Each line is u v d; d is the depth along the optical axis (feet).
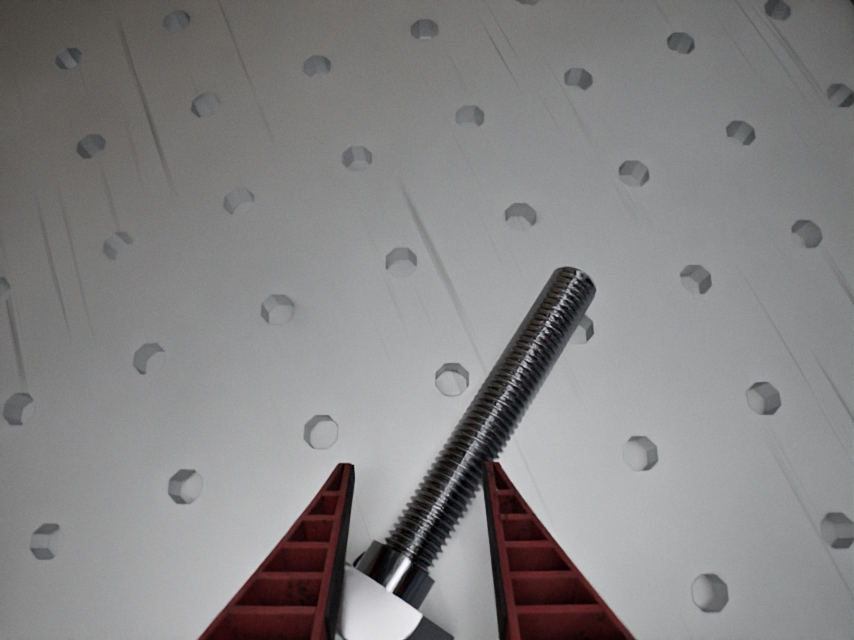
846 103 0.940
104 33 0.980
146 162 0.906
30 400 0.838
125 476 0.770
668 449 0.769
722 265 0.842
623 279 0.838
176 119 0.928
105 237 0.871
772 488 0.753
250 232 0.869
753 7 0.975
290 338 0.821
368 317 0.828
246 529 0.749
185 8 0.992
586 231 0.861
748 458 0.764
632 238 0.856
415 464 0.769
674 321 0.819
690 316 0.821
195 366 0.812
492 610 0.717
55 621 0.720
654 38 0.958
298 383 0.803
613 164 0.892
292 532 0.579
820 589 0.717
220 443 0.781
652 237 0.856
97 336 0.826
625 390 0.793
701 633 0.705
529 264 0.847
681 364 0.802
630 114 0.917
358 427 0.784
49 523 0.754
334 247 0.860
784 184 0.878
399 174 0.892
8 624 0.720
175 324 0.830
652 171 0.887
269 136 0.916
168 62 0.960
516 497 0.623
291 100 0.934
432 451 0.774
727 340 0.810
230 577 0.733
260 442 0.781
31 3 1.003
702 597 0.753
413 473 0.766
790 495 0.750
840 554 0.728
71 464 0.776
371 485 0.763
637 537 0.739
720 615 0.711
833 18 0.966
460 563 0.734
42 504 0.761
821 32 0.958
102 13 0.993
